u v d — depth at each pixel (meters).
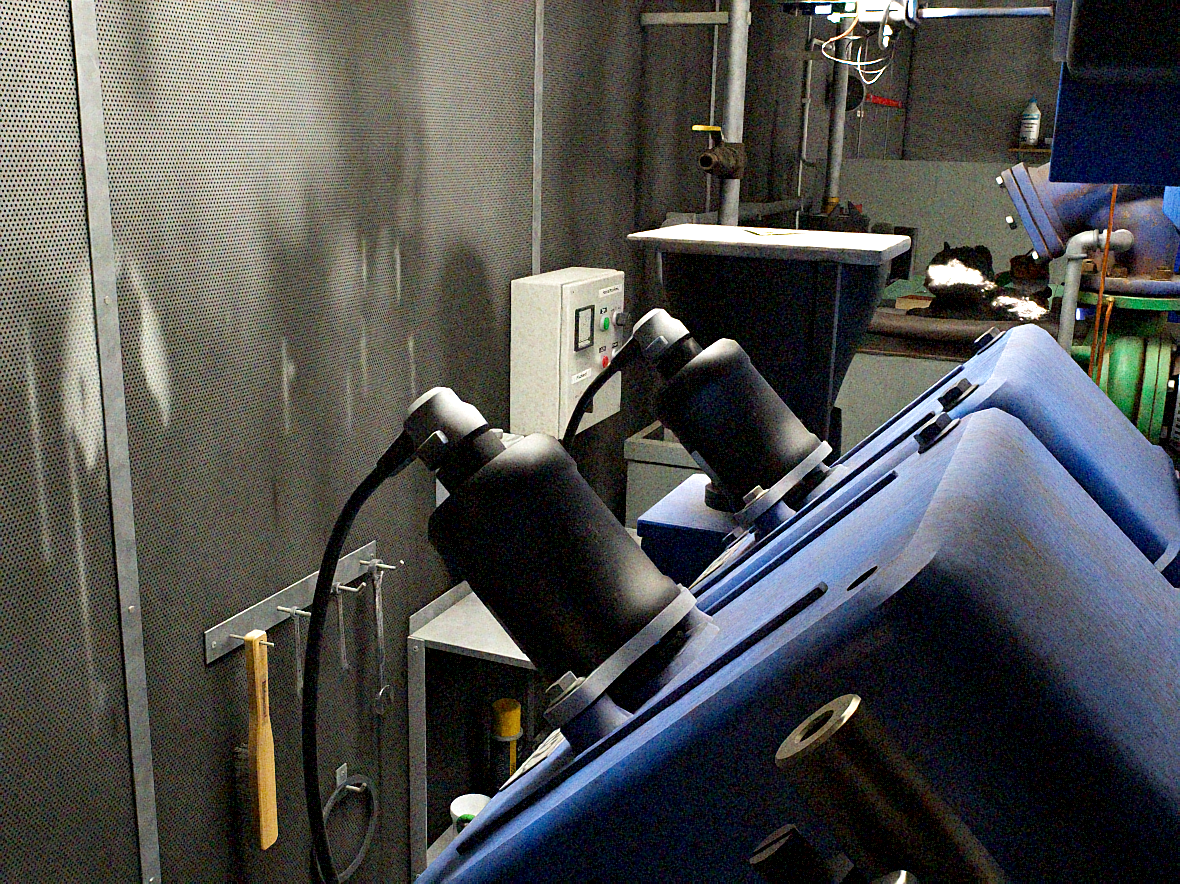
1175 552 0.463
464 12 1.751
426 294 1.747
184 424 1.300
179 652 1.338
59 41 1.085
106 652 1.233
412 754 1.856
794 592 0.353
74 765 1.210
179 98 1.234
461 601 1.946
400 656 1.805
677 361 0.612
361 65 1.527
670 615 0.389
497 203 1.921
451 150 1.764
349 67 1.503
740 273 0.737
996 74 5.542
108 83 1.144
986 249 2.419
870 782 0.214
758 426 0.594
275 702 1.520
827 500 0.534
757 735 0.285
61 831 1.204
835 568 0.336
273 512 1.468
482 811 0.442
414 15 1.628
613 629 0.384
